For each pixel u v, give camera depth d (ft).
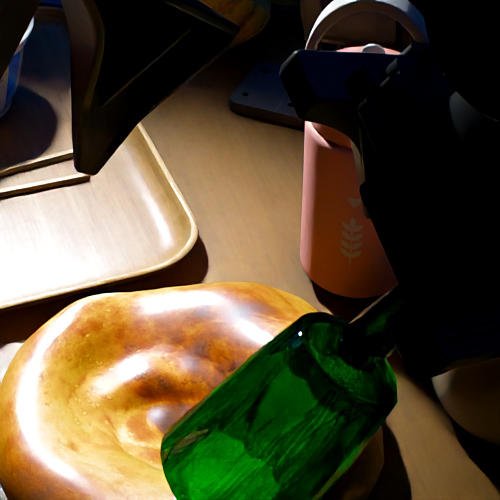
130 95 1.350
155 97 1.364
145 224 2.586
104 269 2.468
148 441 2.009
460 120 1.070
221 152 2.821
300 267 2.456
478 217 1.041
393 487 1.962
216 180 2.728
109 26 1.243
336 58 1.186
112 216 2.617
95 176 2.747
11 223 2.618
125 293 2.261
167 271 2.472
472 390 1.913
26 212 2.648
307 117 1.157
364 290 2.295
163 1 1.189
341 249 2.244
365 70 1.100
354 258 2.247
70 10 1.179
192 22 1.260
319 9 2.562
